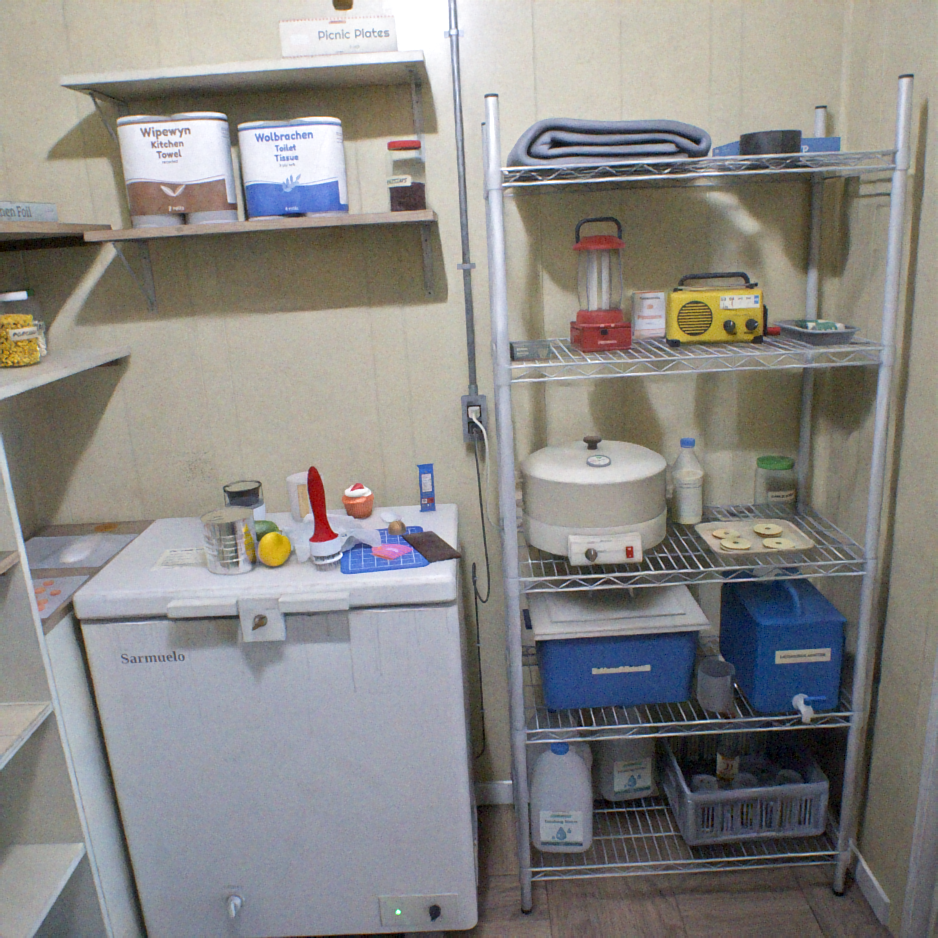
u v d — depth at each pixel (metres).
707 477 2.073
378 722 1.643
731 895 1.952
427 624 1.585
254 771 1.674
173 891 1.757
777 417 2.032
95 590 1.579
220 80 1.659
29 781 1.569
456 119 1.826
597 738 1.806
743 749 2.289
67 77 1.595
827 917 1.869
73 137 1.850
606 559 1.718
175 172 1.708
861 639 1.744
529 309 1.959
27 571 1.462
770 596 1.877
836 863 1.912
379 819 1.706
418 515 1.910
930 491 1.580
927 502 1.593
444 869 1.741
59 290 1.943
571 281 1.942
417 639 1.593
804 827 1.937
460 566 1.904
